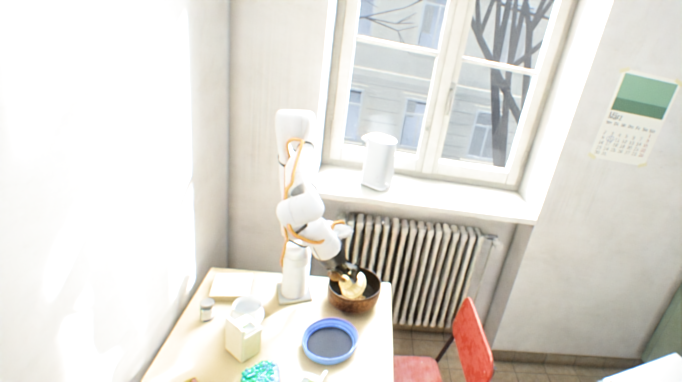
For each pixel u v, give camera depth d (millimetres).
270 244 1945
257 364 1222
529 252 2137
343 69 1935
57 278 798
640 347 2539
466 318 1620
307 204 946
